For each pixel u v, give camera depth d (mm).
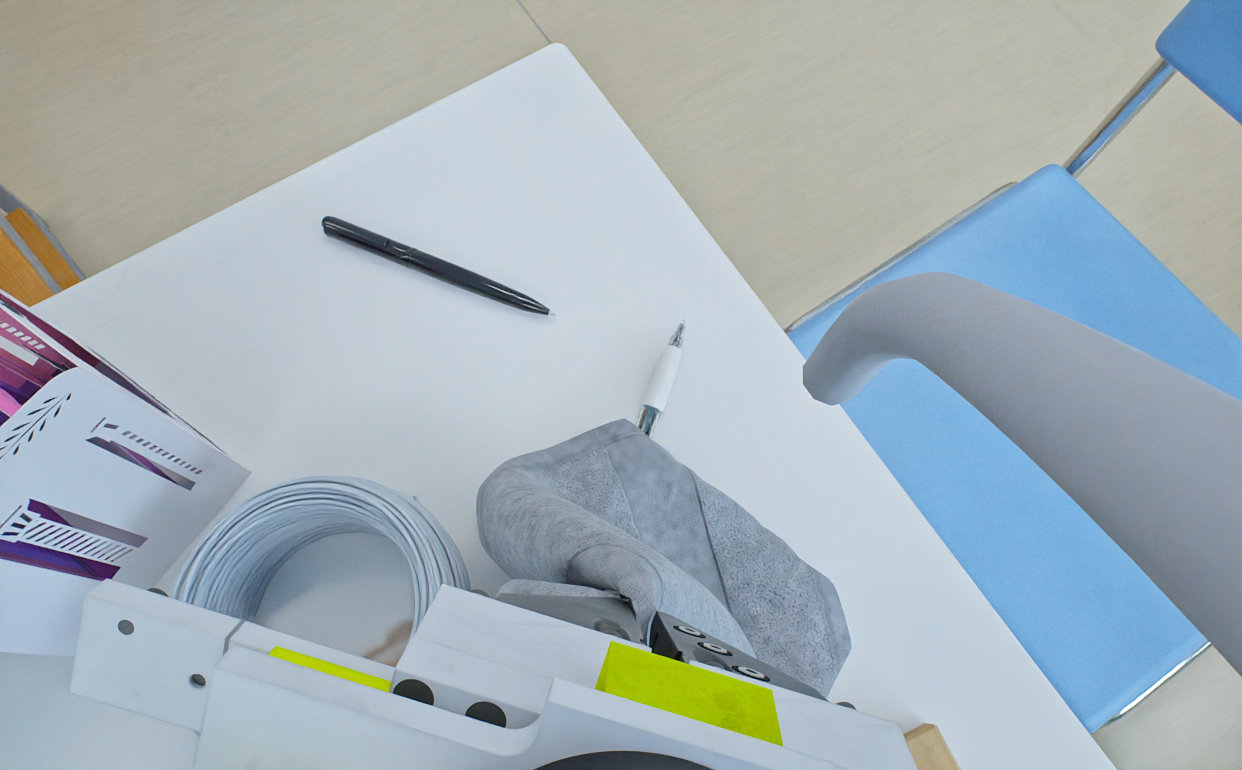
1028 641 644
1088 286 747
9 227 1030
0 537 304
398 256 456
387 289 460
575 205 476
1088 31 1379
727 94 1352
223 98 1373
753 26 1399
